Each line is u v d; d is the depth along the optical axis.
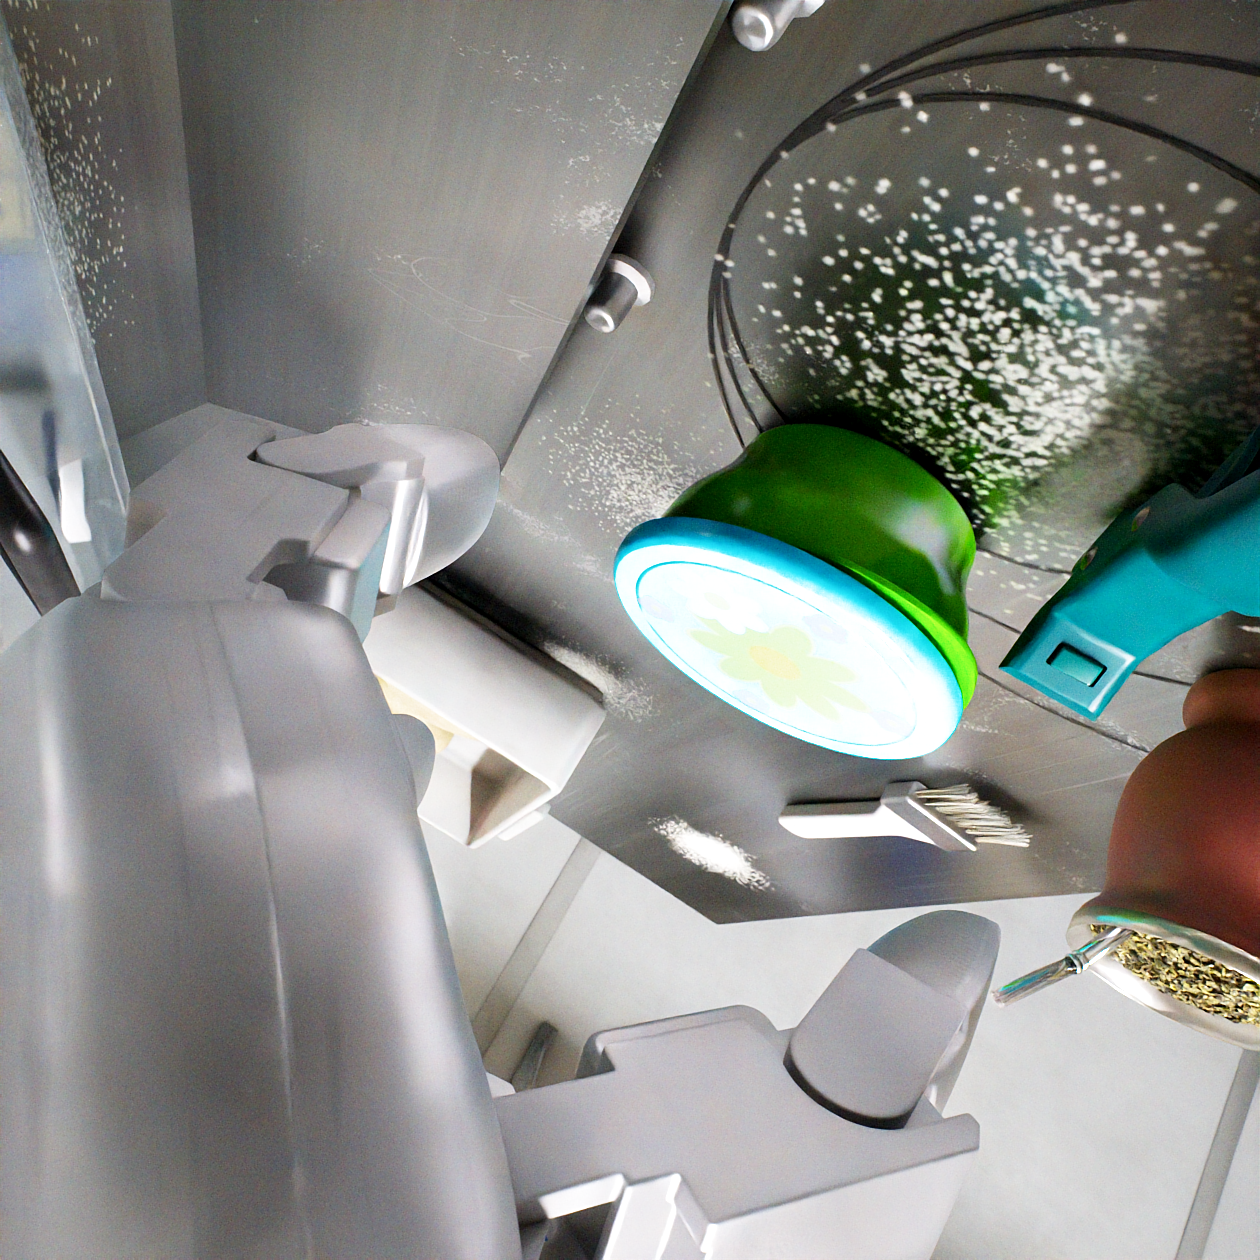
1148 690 0.531
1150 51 0.307
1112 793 0.623
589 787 1.122
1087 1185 2.286
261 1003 0.100
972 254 0.383
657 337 0.498
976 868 0.799
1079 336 0.389
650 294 0.473
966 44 0.329
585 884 2.180
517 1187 0.118
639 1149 0.126
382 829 0.116
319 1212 0.094
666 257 0.455
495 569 0.797
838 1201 0.129
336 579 0.162
